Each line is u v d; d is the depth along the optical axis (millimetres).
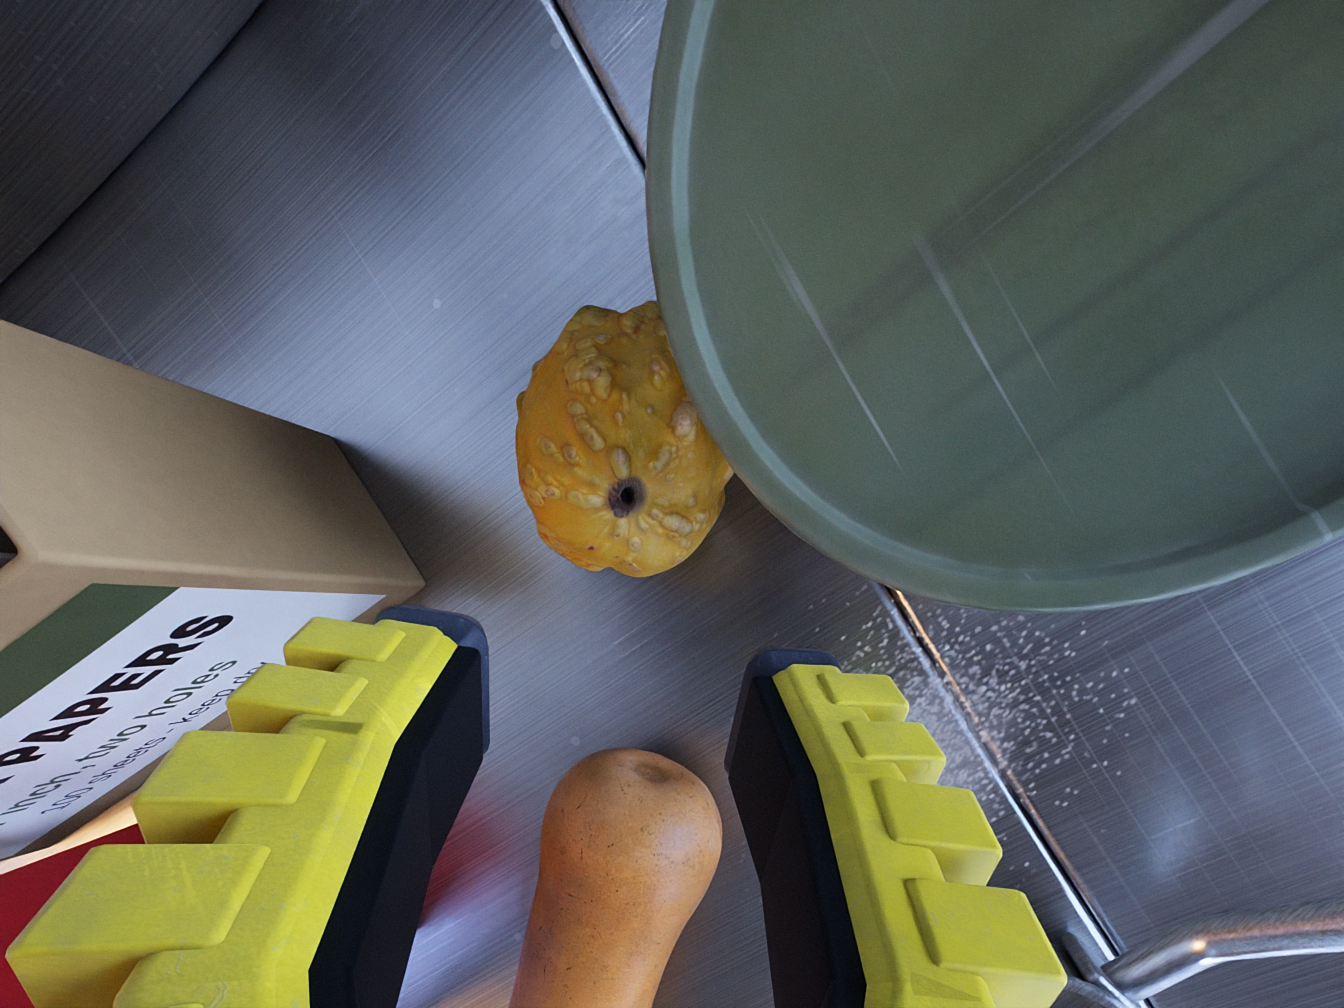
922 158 117
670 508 190
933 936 62
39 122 247
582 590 257
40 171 258
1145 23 109
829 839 73
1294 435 112
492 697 270
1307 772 219
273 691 75
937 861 73
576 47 233
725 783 256
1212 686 221
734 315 125
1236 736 221
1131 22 110
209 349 272
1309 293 110
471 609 267
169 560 173
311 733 71
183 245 268
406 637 88
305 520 225
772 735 87
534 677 265
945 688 237
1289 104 108
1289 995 229
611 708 261
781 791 84
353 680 78
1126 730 227
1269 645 216
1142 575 117
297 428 250
